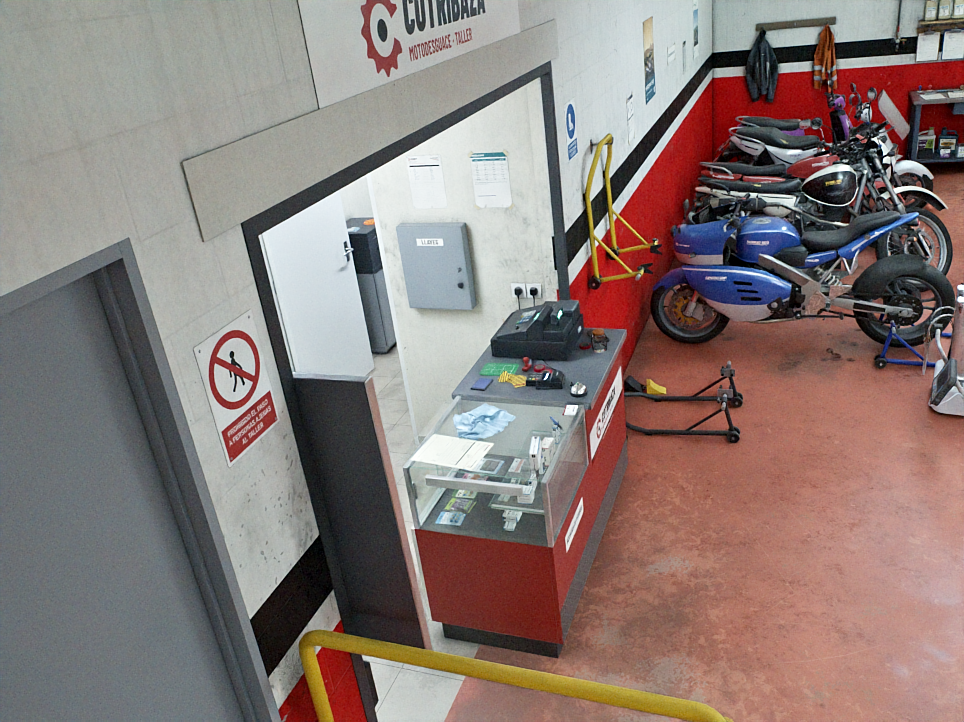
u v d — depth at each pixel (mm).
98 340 1596
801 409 5258
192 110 1698
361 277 6529
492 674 1871
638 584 4002
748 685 3393
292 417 2077
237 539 1898
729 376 5241
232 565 1886
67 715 1566
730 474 4721
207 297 1766
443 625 3804
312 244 5685
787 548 4107
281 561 2066
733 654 3547
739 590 3886
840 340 6046
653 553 4191
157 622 1779
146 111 1581
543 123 4078
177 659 1842
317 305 5783
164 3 1612
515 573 3505
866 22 9448
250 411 1920
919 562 3911
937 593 3723
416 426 5344
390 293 4957
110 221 1511
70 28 1412
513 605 3593
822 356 5859
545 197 4244
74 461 1555
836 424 5055
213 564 1859
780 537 4187
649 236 6678
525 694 3486
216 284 1791
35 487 1478
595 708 3380
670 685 3439
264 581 2003
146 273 1600
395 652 1962
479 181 4437
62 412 1525
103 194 1494
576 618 3847
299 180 2056
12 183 1322
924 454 4674
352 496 2218
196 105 1708
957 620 3570
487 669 1879
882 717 3185
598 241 4748
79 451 1565
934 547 3990
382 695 3572
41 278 1380
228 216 1811
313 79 2099
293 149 2027
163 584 1791
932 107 9595
